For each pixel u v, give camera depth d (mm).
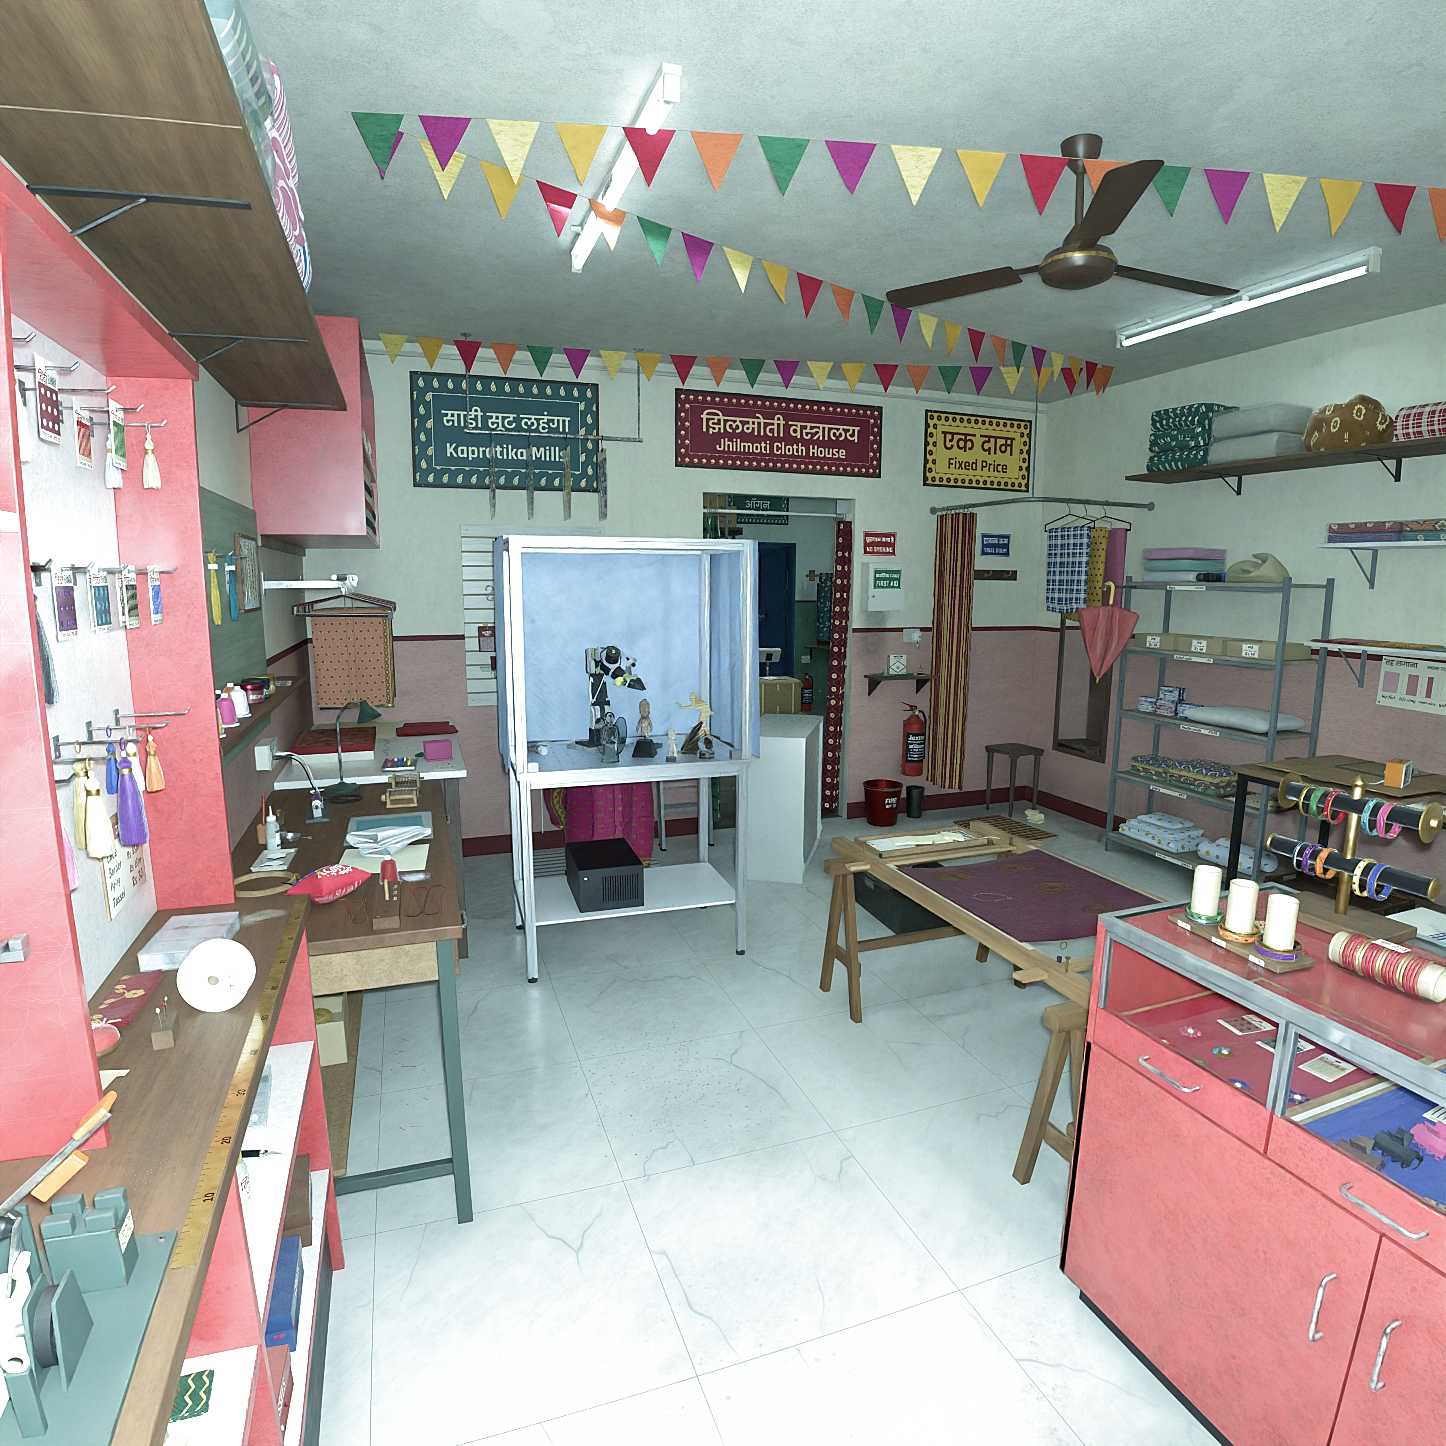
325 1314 1667
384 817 2689
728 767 3372
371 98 2026
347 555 4305
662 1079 2624
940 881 2671
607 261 3176
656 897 3541
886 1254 1912
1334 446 3523
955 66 1901
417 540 4411
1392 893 3588
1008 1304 1762
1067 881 2673
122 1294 702
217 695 1982
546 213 2740
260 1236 1193
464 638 4573
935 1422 1494
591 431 4622
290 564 3802
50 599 1186
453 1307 1748
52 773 848
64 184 1149
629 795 4365
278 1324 1315
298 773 3233
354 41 1791
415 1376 1577
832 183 2523
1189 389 4557
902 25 1755
